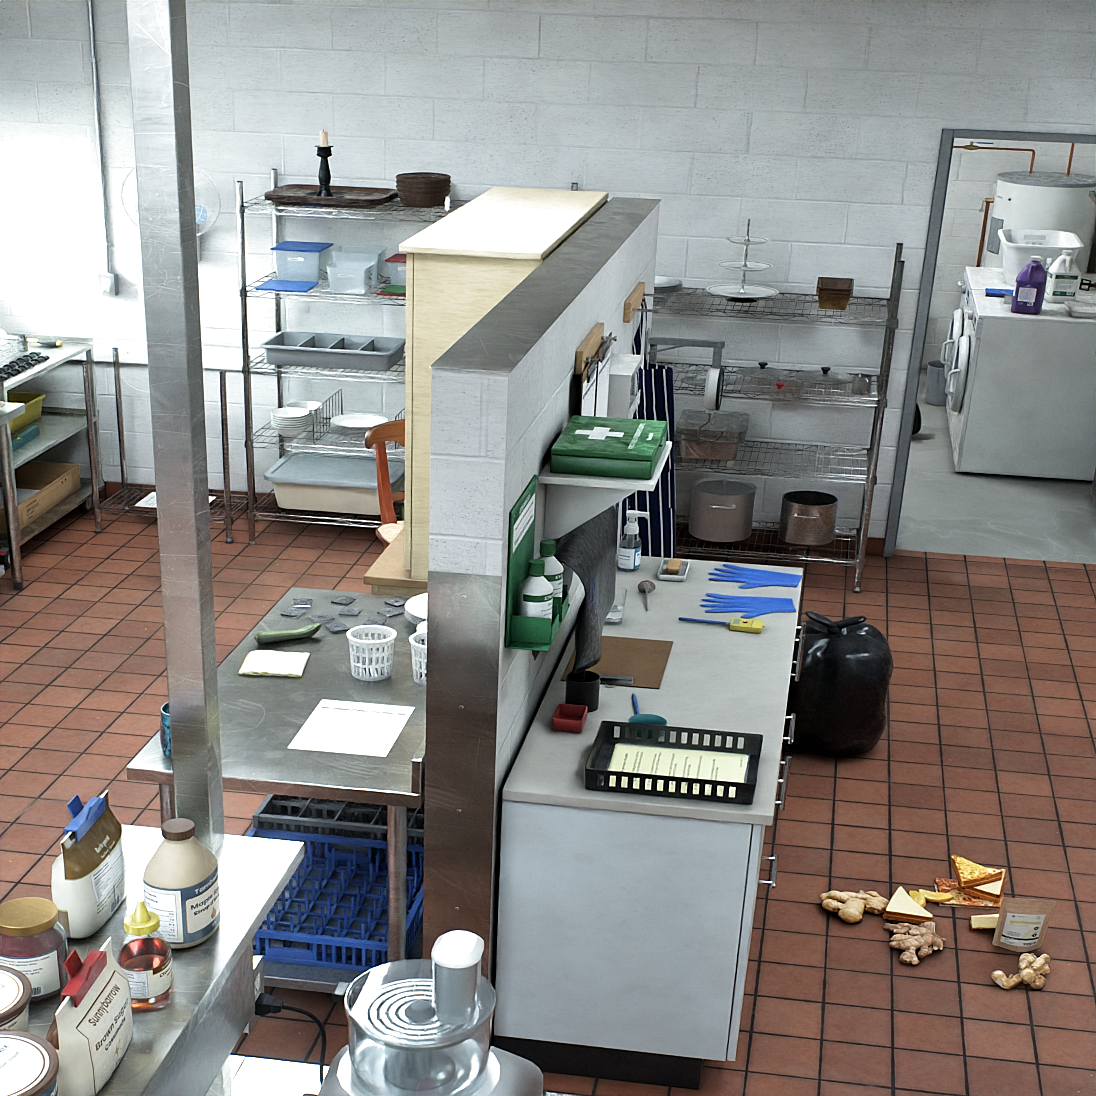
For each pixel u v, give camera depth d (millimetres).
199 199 7201
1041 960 4486
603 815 3718
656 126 6939
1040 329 8412
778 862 5011
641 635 4571
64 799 5254
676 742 3924
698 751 3904
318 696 4232
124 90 7208
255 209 7342
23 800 5241
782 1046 4171
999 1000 4380
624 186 7062
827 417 7350
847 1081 4049
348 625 4674
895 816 5298
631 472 3773
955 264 10717
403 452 7192
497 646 3544
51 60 7201
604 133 6982
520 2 6814
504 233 4717
